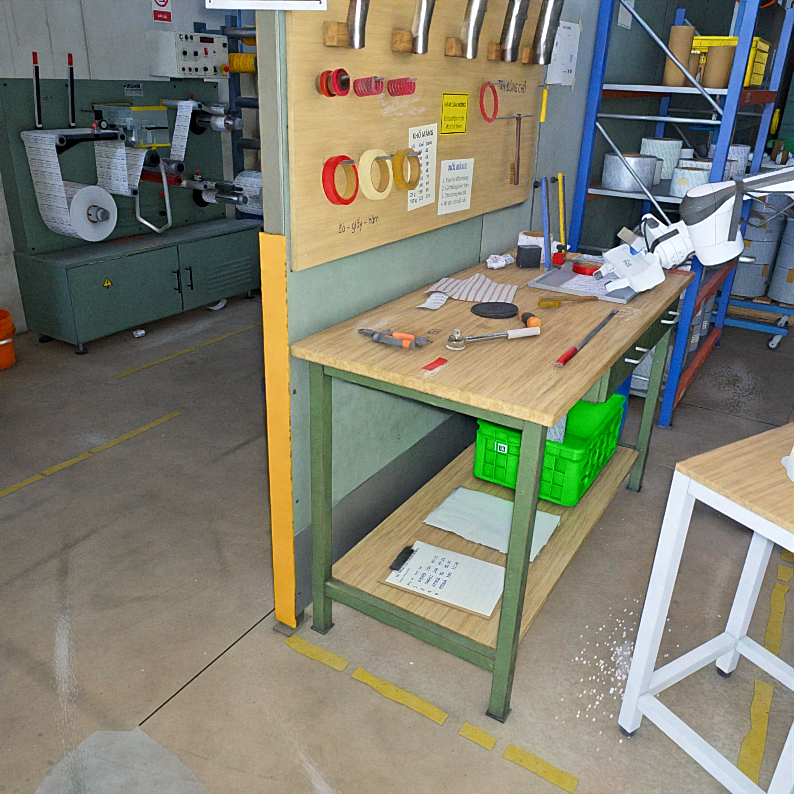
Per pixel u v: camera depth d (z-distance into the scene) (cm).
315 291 168.7
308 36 142.9
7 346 358.7
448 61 191.4
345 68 155.2
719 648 180.5
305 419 178.1
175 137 410.0
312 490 182.1
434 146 195.9
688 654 178.2
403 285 203.8
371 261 186.3
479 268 236.9
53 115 363.2
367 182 162.6
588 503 234.2
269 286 160.4
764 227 465.9
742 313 486.5
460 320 185.7
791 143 854.2
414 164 180.5
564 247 231.1
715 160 280.2
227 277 454.5
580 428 273.2
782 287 473.3
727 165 346.4
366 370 155.9
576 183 311.1
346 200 156.6
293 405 172.3
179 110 408.3
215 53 429.0
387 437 218.2
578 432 274.2
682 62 285.8
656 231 162.4
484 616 182.7
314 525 186.2
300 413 175.6
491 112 220.7
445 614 183.4
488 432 236.8
